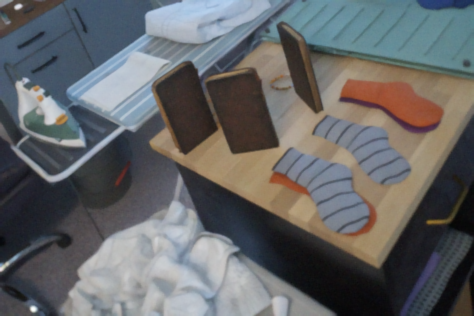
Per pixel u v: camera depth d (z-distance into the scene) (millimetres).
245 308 907
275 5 1543
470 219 1169
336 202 812
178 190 1733
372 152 892
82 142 1206
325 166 895
